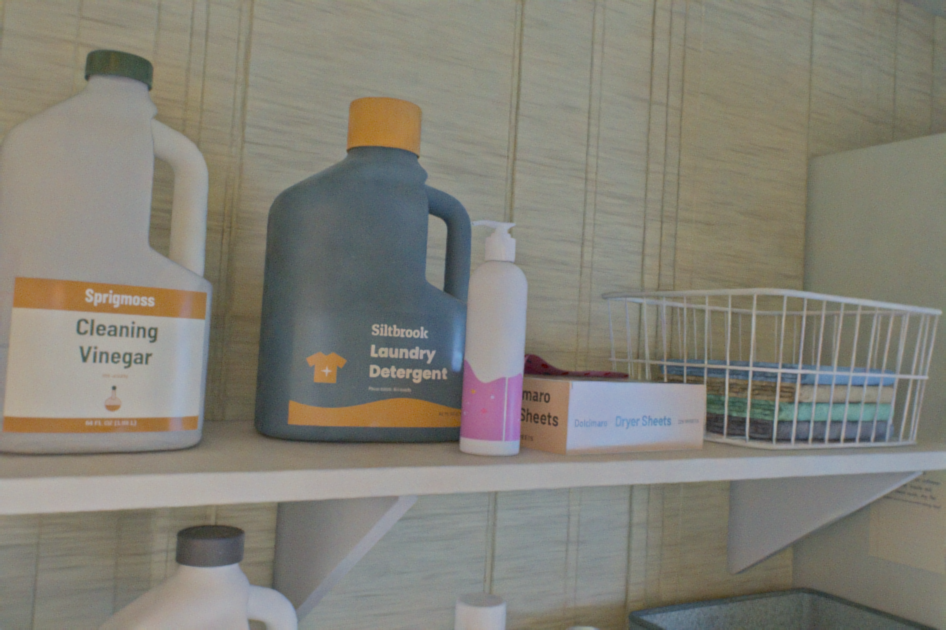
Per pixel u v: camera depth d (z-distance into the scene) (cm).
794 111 121.3
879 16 132.0
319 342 65.9
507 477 59.8
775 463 74.5
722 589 112.7
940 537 102.6
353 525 66.0
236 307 79.5
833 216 118.6
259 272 80.7
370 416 67.1
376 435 67.4
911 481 106.2
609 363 103.0
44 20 71.4
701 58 111.7
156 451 56.4
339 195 66.9
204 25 78.3
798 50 121.8
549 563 98.0
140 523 74.9
